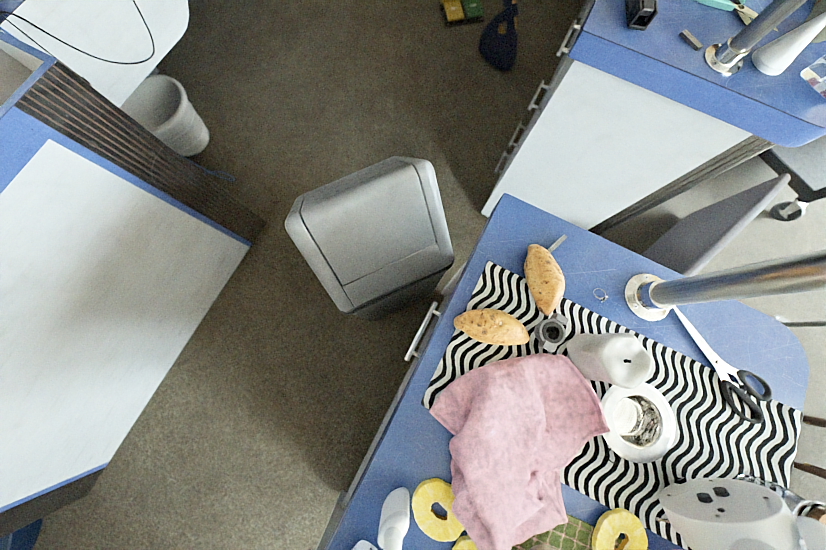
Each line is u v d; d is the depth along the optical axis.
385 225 0.598
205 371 1.280
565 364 0.397
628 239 1.424
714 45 0.537
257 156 1.526
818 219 1.450
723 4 0.556
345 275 0.633
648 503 0.370
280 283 1.371
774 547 0.259
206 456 1.203
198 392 1.260
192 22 1.736
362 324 1.329
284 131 1.560
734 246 1.417
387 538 0.291
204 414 1.240
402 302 1.088
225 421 1.234
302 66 1.659
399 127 1.567
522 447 0.340
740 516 0.281
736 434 0.389
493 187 1.487
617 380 0.334
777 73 0.525
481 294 0.433
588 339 0.391
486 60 1.652
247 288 1.366
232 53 1.681
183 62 1.667
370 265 0.641
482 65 1.662
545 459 0.358
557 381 0.399
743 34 0.485
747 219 0.990
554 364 0.397
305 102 1.603
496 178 1.498
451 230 1.433
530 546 0.357
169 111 1.474
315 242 0.575
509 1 1.358
